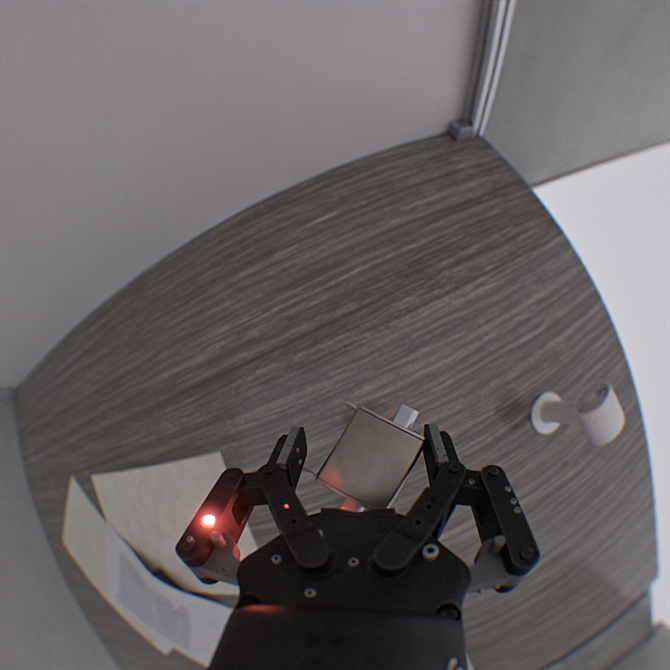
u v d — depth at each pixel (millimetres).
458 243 450
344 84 347
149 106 252
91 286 490
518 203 449
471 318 417
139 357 501
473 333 411
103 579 379
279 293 479
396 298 445
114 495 438
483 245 441
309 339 452
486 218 452
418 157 507
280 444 156
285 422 426
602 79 471
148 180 364
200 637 320
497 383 386
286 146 435
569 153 1044
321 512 102
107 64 160
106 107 213
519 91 586
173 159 356
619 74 419
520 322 400
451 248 450
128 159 308
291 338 457
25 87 107
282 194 533
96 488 448
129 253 481
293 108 364
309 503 389
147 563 387
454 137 506
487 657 219
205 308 498
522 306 405
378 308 446
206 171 411
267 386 445
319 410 423
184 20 161
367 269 464
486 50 277
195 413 453
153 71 207
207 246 532
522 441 355
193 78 248
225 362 466
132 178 343
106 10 96
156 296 527
